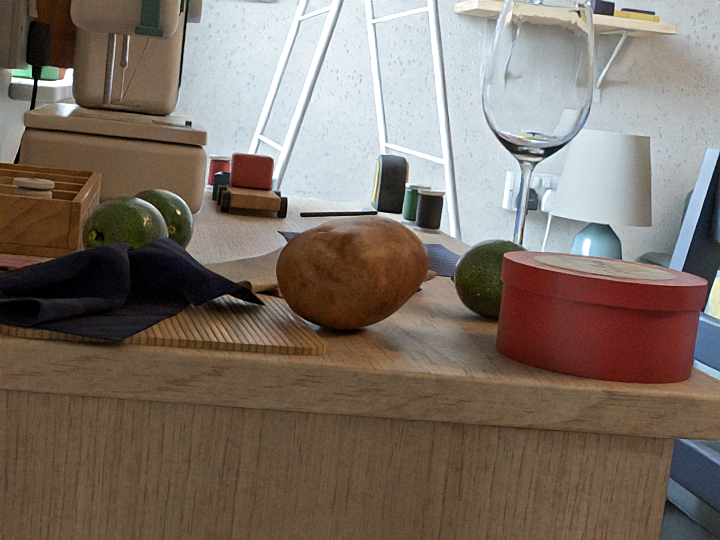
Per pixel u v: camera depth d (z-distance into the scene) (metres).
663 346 0.694
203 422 0.646
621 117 3.010
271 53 2.864
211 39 2.839
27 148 1.188
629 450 0.684
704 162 1.187
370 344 0.714
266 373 0.642
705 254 1.176
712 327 1.107
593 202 2.749
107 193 1.203
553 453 0.678
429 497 0.670
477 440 0.670
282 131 2.892
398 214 1.558
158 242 0.740
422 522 0.672
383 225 0.742
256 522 0.658
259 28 2.852
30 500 0.638
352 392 0.651
